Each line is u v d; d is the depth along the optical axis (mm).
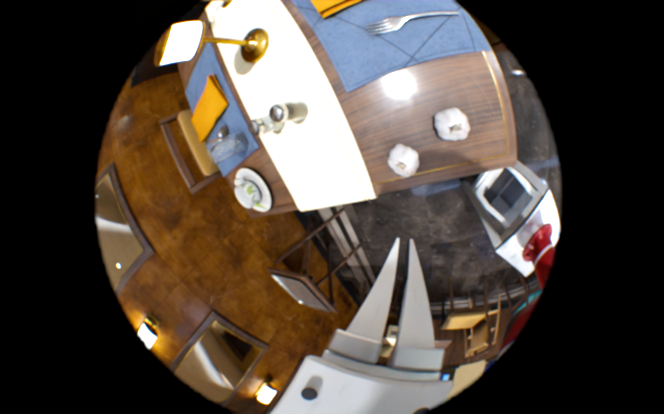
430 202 1017
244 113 365
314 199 423
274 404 603
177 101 686
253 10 180
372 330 59
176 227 675
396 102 228
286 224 1442
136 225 443
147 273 444
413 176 285
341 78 236
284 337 1088
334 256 1859
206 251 808
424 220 1111
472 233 963
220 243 903
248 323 886
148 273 450
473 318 829
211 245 847
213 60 293
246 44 218
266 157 418
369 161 308
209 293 742
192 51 124
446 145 227
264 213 580
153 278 469
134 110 390
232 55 272
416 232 1200
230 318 793
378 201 1202
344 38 191
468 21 70
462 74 149
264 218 1252
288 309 1225
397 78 204
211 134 470
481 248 976
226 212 985
